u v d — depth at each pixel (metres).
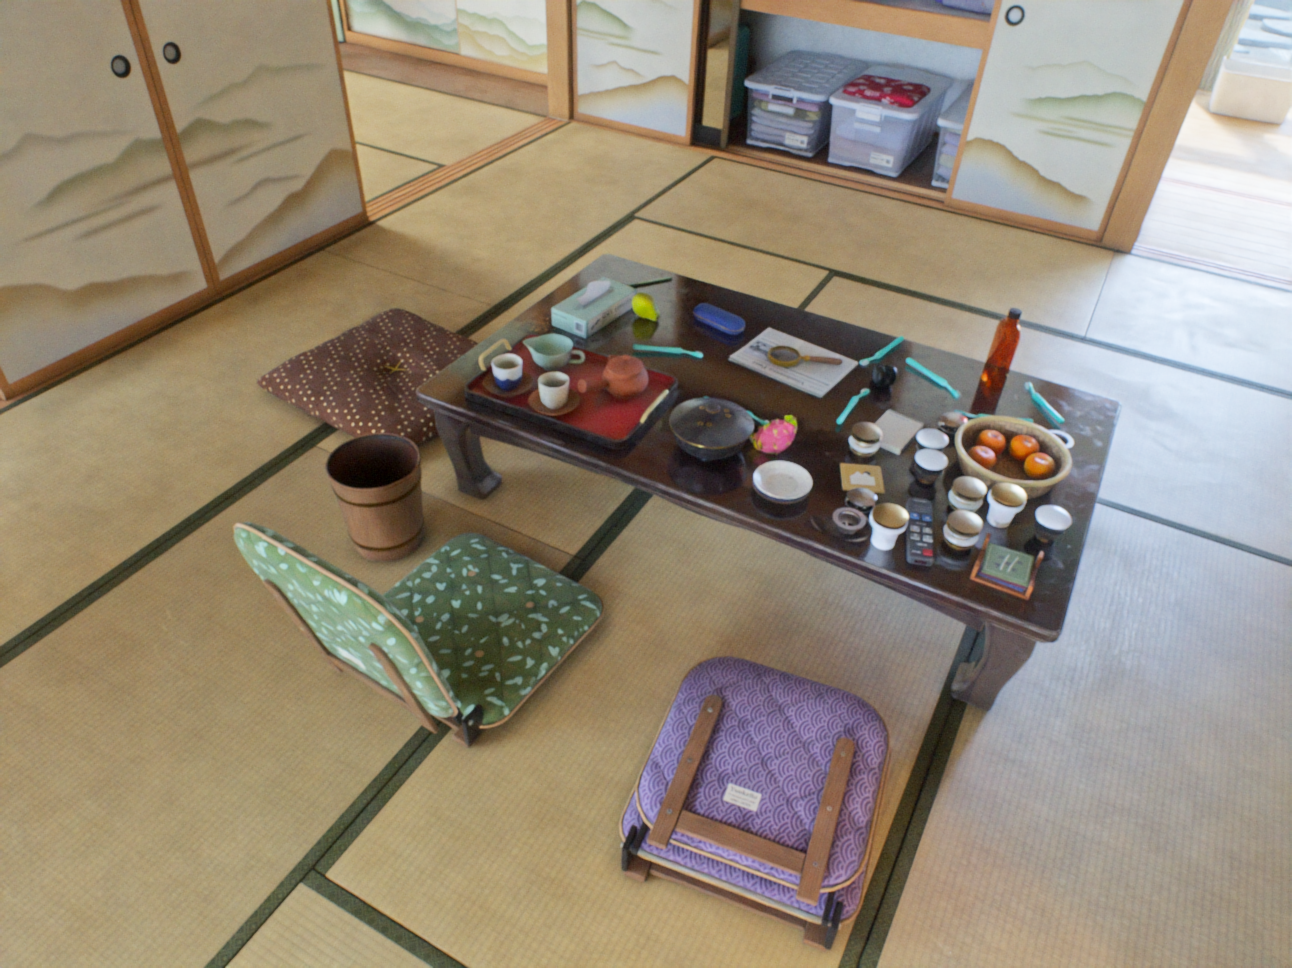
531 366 2.384
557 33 4.615
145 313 3.070
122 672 2.016
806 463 2.130
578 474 2.607
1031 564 1.864
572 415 2.225
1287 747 1.992
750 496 2.031
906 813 1.832
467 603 2.115
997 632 1.856
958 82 4.719
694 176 4.351
